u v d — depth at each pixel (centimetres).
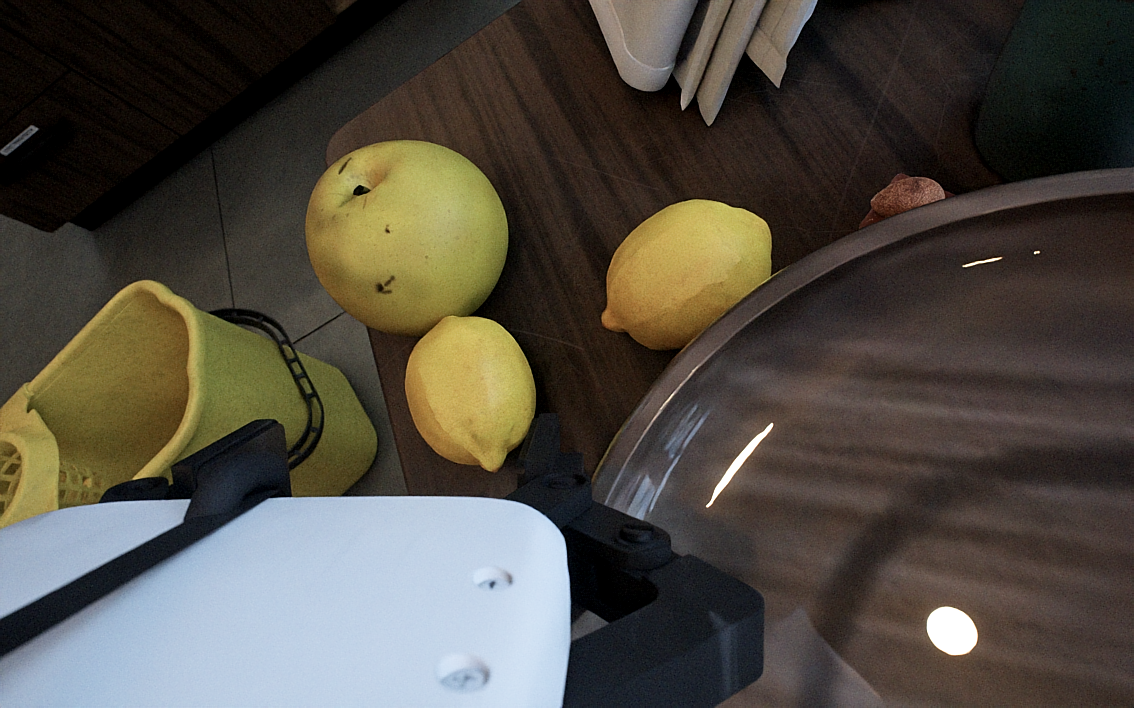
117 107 152.0
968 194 17.5
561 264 30.5
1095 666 15.4
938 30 26.7
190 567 8.4
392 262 25.7
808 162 27.2
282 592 7.8
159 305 103.0
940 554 17.2
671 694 9.1
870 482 18.4
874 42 27.6
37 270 193.4
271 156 164.9
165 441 123.8
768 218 27.1
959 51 26.1
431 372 25.2
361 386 130.4
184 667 6.4
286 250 151.8
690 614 10.0
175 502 11.5
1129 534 15.9
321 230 26.6
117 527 10.2
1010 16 25.7
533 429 16.8
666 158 30.0
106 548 9.2
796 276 18.6
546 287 30.5
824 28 28.8
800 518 18.9
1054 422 17.1
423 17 157.6
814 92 28.0
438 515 10.4
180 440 84.8
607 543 12.0
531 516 10.5
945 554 17.2
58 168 159.8
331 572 8.3
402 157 27.3
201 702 5.9
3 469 97.9
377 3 160.0
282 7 145.8
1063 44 18.0
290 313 144.8
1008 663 16.0
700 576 11.1
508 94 35.2
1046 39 18.4
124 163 165.0
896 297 19.1
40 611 6.6
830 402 19.5
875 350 19.3
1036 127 20.7
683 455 20.1
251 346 105.0
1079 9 17.0
